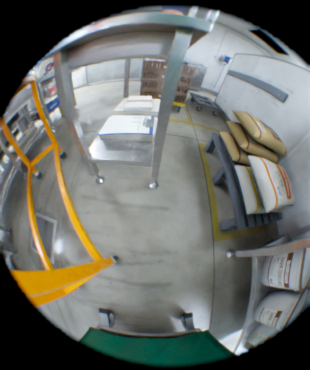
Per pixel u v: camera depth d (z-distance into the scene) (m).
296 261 0.173
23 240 0.247
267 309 0.149
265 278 0.293
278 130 0.662
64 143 0.795
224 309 0.389
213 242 0.650
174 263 0.552
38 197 0.486
